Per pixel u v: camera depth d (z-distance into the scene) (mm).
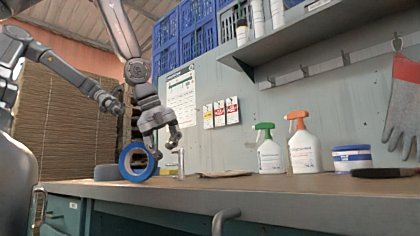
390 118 699
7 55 741
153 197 433
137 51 573
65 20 5603
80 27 5899
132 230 875
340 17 776
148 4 5615
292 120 843
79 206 772
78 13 5487
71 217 811
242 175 747
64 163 2220
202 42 1517
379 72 771
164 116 596
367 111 780
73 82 923
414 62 668
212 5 1484
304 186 301
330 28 836
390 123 698
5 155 393
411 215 184
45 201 591
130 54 566
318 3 758
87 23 5807
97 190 616
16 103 2192
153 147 598
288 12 1040
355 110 805
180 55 1655
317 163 732
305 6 784
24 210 419
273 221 264
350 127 808
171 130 616
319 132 878
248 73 1088
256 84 1109
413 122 654
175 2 5706
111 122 2647
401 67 690
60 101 2293
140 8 5635
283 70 1019
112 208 653
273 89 1041
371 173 379
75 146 2320
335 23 808
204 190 345
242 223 351
